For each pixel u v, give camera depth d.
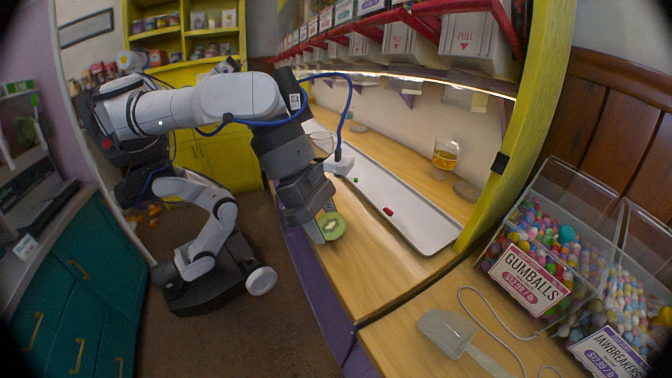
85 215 0.480
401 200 0.472
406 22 0.238
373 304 0.251
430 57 0.304
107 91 0.162
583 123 0.255
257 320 0.879
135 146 0.227
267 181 2.139
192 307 0.748
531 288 0.201
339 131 0.247
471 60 0.205
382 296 0.263
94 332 0.309
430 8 0.179
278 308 0.961
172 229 1.366
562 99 0.289
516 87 0.233
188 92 0.217
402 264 0.314
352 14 0.440
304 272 0.753
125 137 0.206
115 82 0.168
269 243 1.385
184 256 0.895
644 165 0.130
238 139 1.597
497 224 0.444
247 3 1.390
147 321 0.687
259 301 0.982
